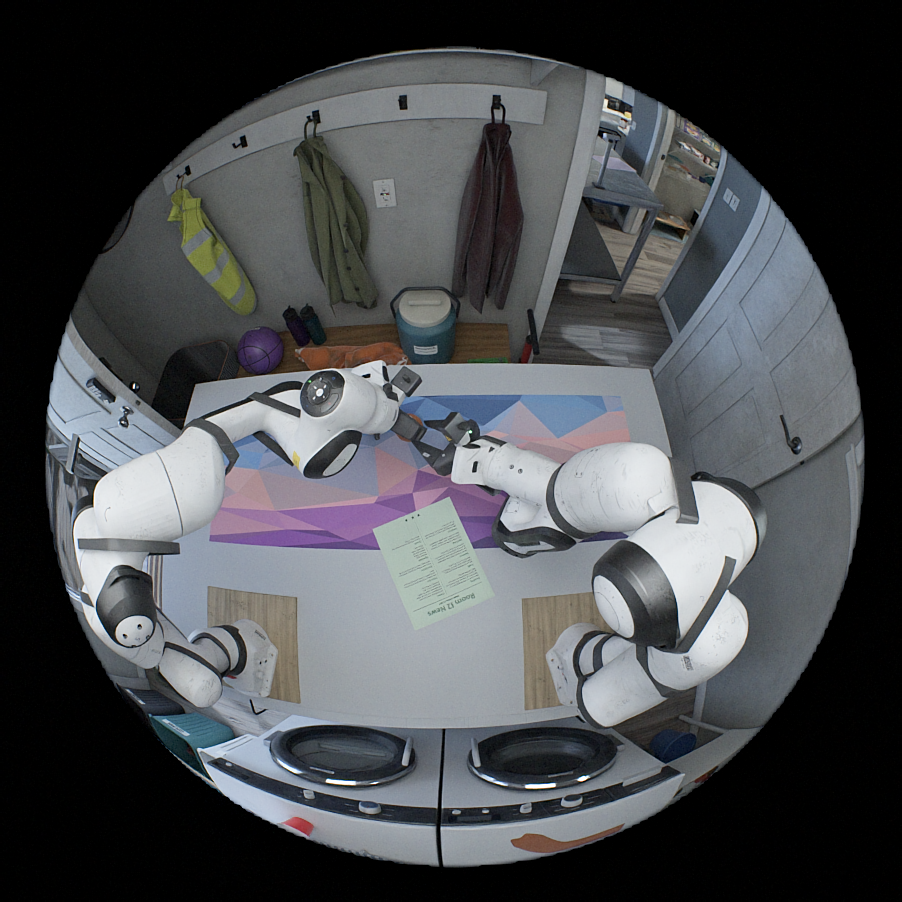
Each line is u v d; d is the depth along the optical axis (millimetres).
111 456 1279
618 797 535
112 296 1054
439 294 1300
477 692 770
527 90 568
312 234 946
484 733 1222
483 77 540
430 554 891
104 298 1029
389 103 624
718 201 1292
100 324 1164
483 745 1016
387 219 1076
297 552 887
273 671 756
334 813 514
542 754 1076
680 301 2035
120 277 969
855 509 520
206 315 1416
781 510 1063
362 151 802
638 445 354
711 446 1453
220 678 485
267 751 811
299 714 731
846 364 498
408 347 1388
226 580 850
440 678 783
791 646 775
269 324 1553
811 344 723
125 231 711
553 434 1009
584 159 797
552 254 1207
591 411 1037
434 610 843
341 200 866
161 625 428
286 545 891
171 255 1007
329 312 1520
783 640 855
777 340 932
